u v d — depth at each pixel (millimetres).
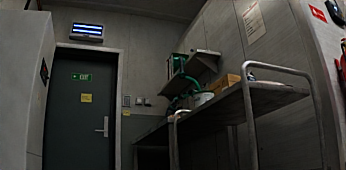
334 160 877
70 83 2991
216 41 2149
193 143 2401
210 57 2073
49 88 2820
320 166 954
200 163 2201
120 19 3397
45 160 2495
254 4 1617
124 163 2678
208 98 1320
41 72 1616
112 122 2969
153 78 3244
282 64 1325
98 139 2873
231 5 1933
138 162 2746
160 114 3089
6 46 1407
